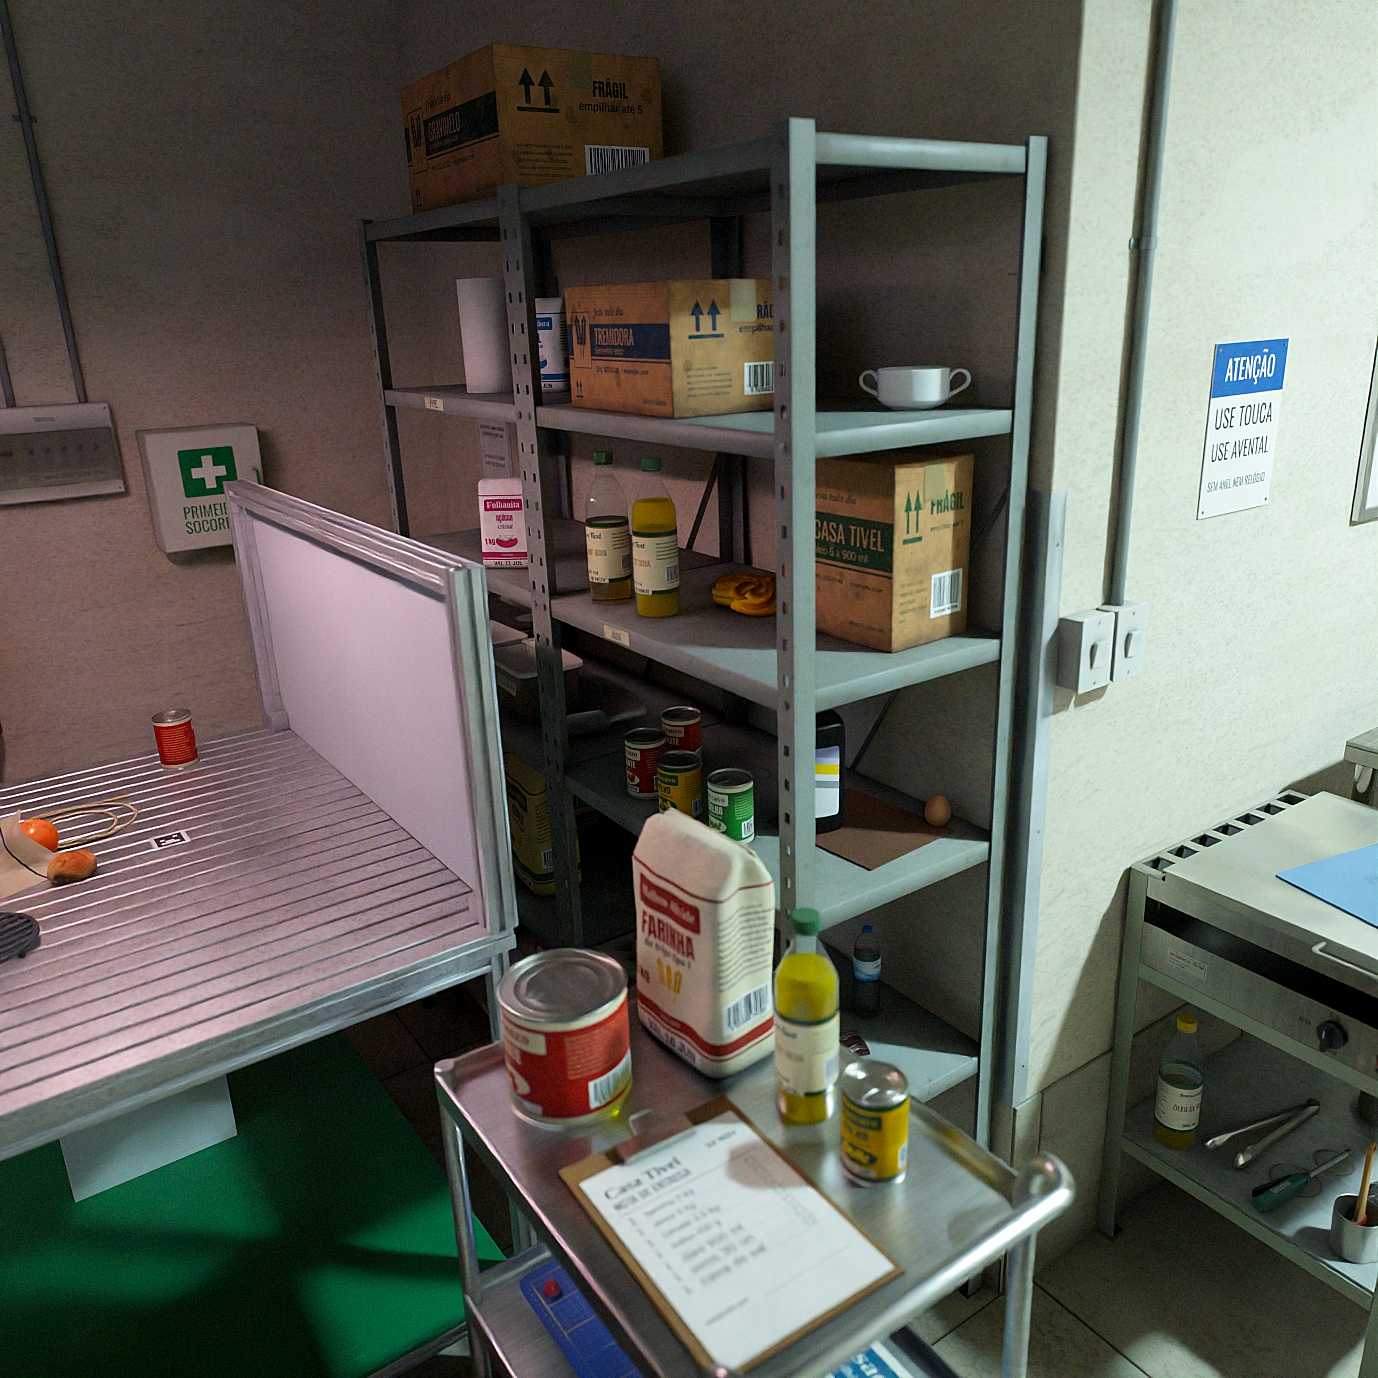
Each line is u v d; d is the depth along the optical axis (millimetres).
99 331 2890
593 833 2831
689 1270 1139
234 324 3065
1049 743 1789
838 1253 1153
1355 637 2303
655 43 2193
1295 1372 1953
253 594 2496
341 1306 1872
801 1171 1265
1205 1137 2093
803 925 1279
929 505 1638
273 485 3223
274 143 3016
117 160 2825
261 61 2953
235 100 2941
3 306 2764
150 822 2111
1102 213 1566
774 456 1431
